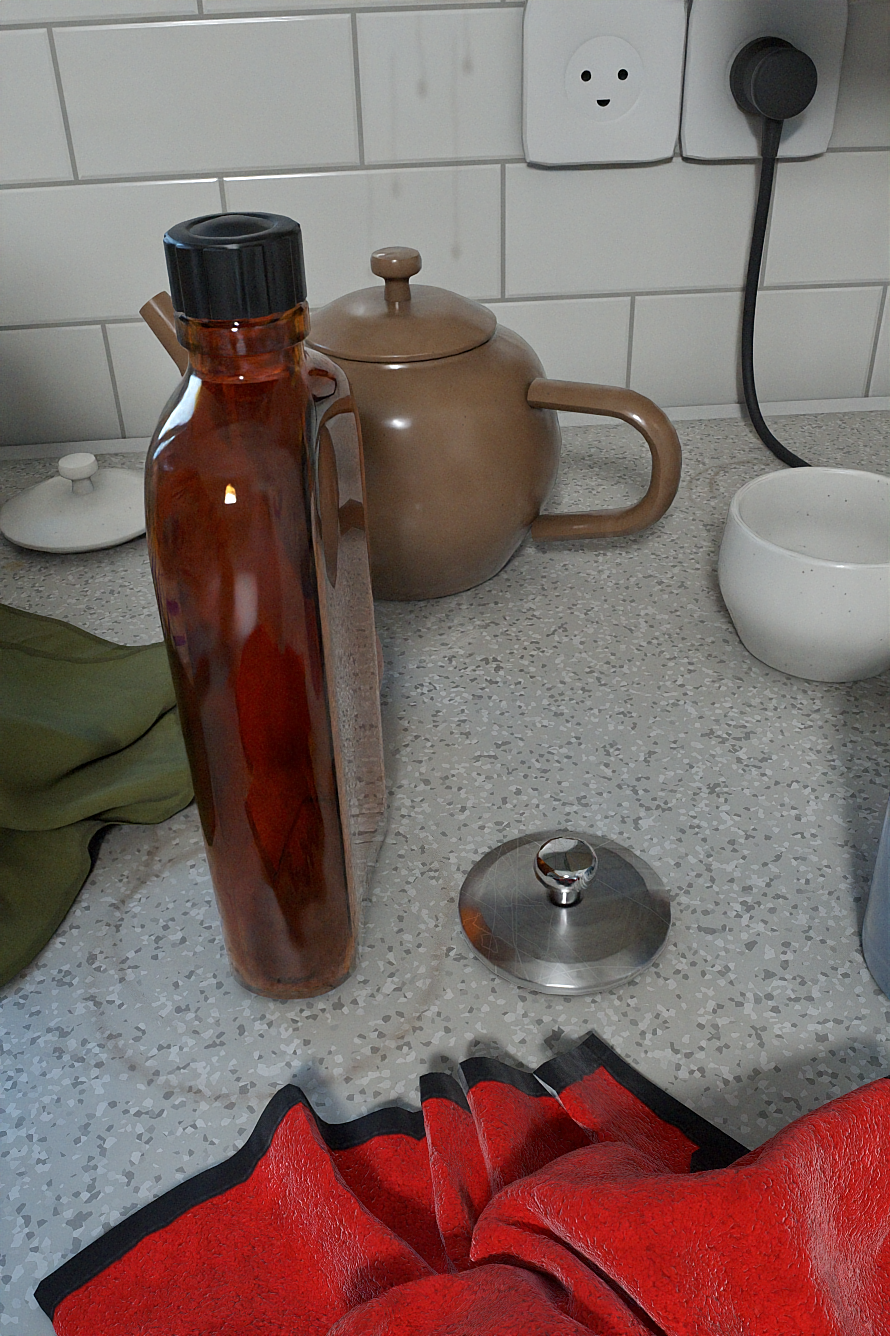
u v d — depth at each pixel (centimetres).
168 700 45.0
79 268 62.9
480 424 47.7
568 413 69.8
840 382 70.5
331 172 61.3
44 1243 28.6
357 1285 26.3
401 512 48.0
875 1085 28.0
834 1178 26.0
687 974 35.2
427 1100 29.8
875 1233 26.9
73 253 62.5
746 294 63.9
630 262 65.4
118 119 58.9
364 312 48.9
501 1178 27.8
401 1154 29.7
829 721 45.3
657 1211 23.7
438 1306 23.6
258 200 61.8
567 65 58.5
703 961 35.6
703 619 51.6
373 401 46.9
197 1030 33.9
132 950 36.5
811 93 56.9
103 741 41.8
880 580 43.2
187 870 39.4
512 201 63.0
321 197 62.0
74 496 59.4
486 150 61.4
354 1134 30.6
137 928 37.3
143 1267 27.6
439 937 36.7
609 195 63.2
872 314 68.2
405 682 48.2
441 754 44.3
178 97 58.6
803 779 42.5
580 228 64.1
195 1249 27.9
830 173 63.5
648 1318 24.3
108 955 36.4
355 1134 30.6
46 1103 32.0
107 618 52.9
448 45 58.4
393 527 48.5
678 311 67.2
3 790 38.3
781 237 65.3
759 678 47.8
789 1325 23.5
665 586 54.1
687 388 69.9
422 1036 33.6
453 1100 30.1
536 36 57.5
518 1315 22.1
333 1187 27.2
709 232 64.8
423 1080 30.4
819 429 68.5
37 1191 29.8
